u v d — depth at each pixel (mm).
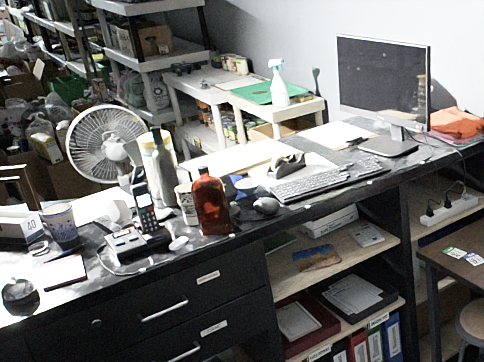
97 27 5662
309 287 2602
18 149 4626
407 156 2435
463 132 2592
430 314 2540
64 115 5145
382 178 2244
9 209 3657
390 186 2273
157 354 1837
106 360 1737
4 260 1828
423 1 2834
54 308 1599
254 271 1984
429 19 2842
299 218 2039
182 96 5021
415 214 2679
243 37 4405
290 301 2582
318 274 2239
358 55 2437
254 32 4248
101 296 1672
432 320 2543
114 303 1706
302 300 2592
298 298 2603
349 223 2581
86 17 6127
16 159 4617
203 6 4775
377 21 3147
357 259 2326
